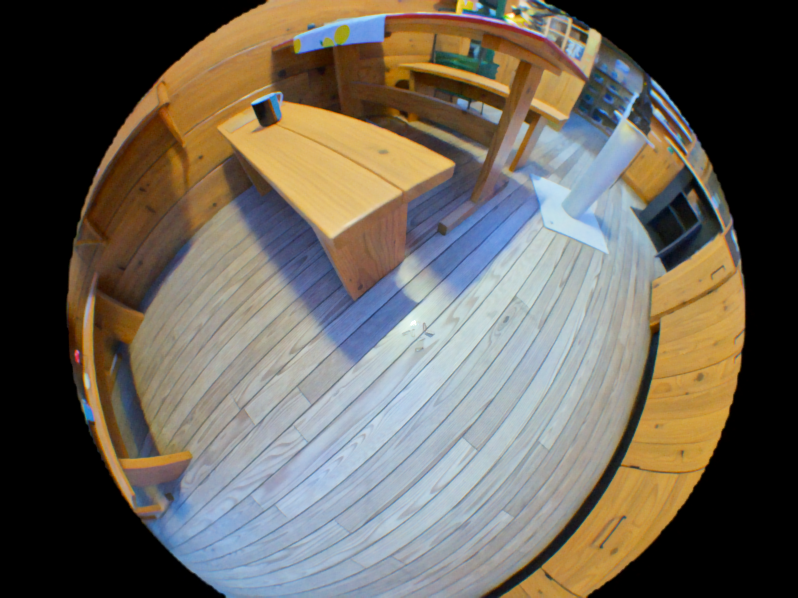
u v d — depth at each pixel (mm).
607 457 514
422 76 870
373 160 314
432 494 501
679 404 296
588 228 907
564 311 728
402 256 723
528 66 252
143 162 269
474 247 802
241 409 550
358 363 633
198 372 572
